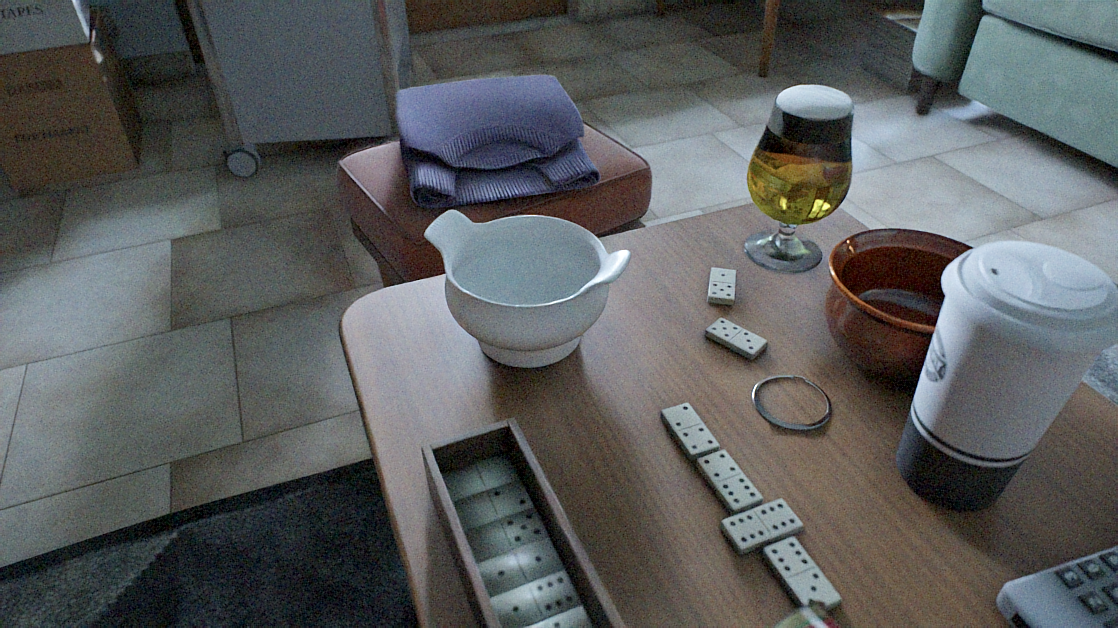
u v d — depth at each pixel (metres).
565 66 2.347
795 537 0.485
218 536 0.984
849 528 0.490
